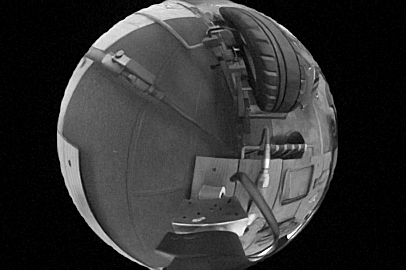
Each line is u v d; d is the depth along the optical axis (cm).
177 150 29.0
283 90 13.5
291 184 16.3
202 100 43.0
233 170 27.7
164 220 21.2
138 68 9.4
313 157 12.6
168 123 25.7
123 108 14.4
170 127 26.4
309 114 62.0
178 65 27.4
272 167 22.1
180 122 30.1
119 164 13.7
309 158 14.1
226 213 12.1
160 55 19.8
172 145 27.2
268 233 11.5
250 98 118.4
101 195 7.9
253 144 103.2
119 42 6.0
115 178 12.3
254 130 106.6
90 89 6.2
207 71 49.2
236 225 9.3
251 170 25.1
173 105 19.3
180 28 23.2
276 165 21.5
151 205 18.7
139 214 14.7
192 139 36.1
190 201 17.8
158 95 15.5
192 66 35.2
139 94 17.4
